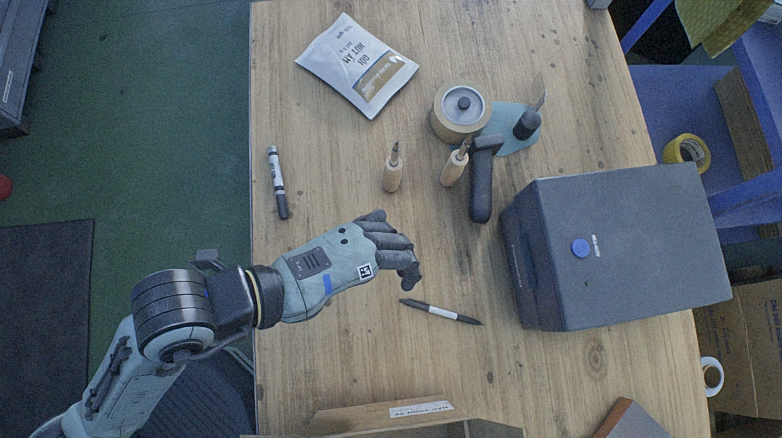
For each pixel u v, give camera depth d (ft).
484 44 2.537
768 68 1.994
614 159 2.340
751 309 3.375
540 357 2.071
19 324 4.756
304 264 1.389
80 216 5.141
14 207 5.182
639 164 2.332
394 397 2.031
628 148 2.358
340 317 2.130
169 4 5.973
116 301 4.866
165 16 5.916
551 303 1.692
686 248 1.649
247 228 5.085
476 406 2.016
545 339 2.094
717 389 3.062
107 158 5.341
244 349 4.726
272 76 2.489
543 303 1.773
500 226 2.245
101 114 5.512
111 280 4.931
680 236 1.663
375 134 2.387
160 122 5.463
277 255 2.213
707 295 1.598
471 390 2.036
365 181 2.315
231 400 3.793
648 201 1.703
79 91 5.615
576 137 2.375
